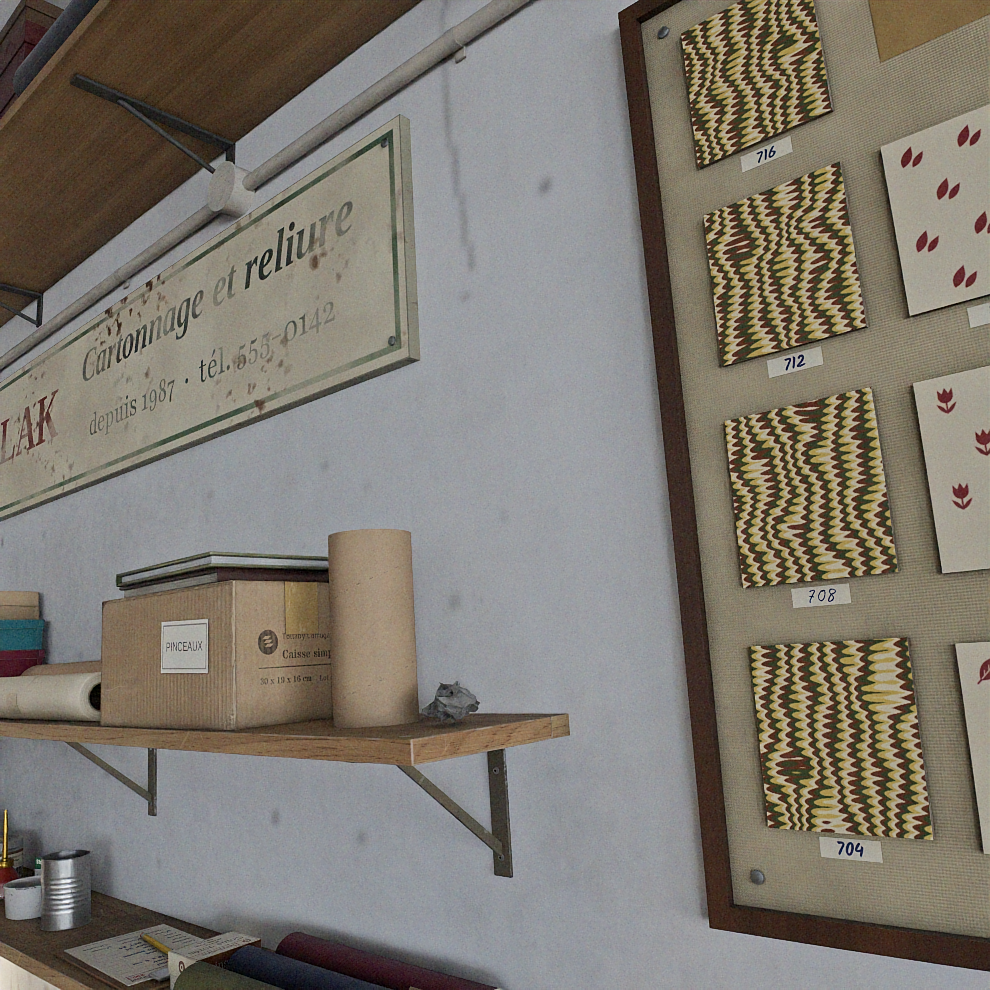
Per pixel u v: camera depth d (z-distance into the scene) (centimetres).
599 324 89.1
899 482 66.8
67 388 174.8
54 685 122.8
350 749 75.1
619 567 84.5
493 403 97.9
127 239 167.3
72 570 168.6
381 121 117.1
